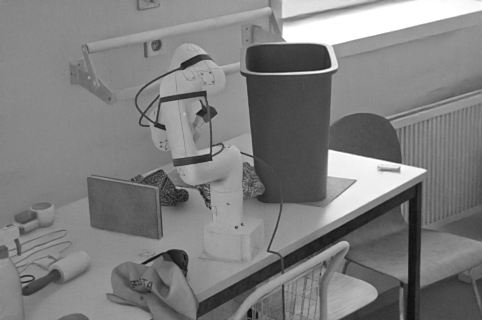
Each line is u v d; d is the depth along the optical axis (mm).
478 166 4680
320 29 4364
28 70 3404
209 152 2893
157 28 3662
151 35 3525
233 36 3864
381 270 3855
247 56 3476
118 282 2798
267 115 3232
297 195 3318
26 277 2917
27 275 2919
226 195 2935
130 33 3602
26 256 3030
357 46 4212
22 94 3409
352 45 4195
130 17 3589
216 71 2907
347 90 4258
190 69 2888
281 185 3308
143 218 3104
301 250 3133
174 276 2713
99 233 3176
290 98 3211
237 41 3879
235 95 3926
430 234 4163
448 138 4528
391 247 4090
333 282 3906
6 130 3402
